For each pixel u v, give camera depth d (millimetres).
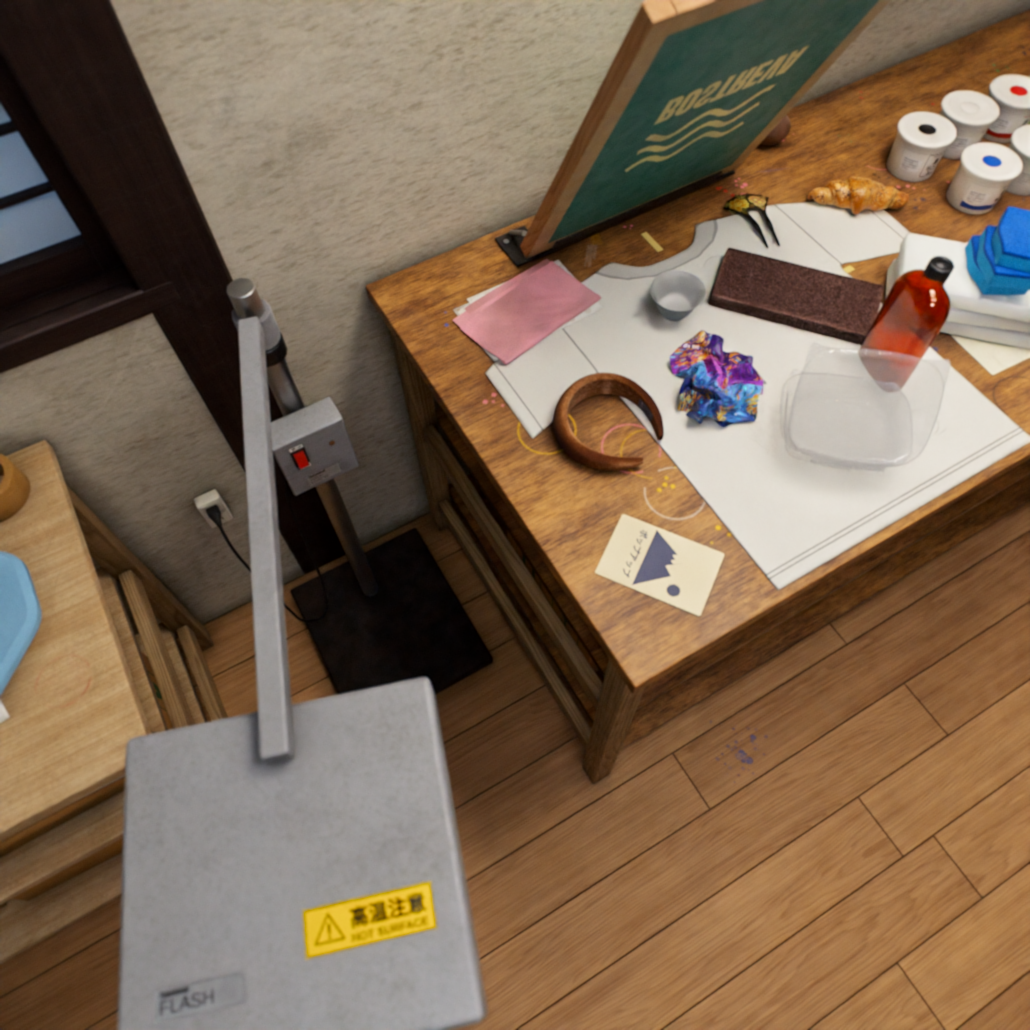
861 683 1795
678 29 818
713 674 1670
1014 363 1222
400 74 1090
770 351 1243
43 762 999
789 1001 1498
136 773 803
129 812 784
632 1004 1503
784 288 1275
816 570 1059
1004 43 1632
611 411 1196
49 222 1087
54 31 848
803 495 1113
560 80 1231
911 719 1753
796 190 1428
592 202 1213
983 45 1630
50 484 1204
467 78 1147
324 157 1128
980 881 1591
